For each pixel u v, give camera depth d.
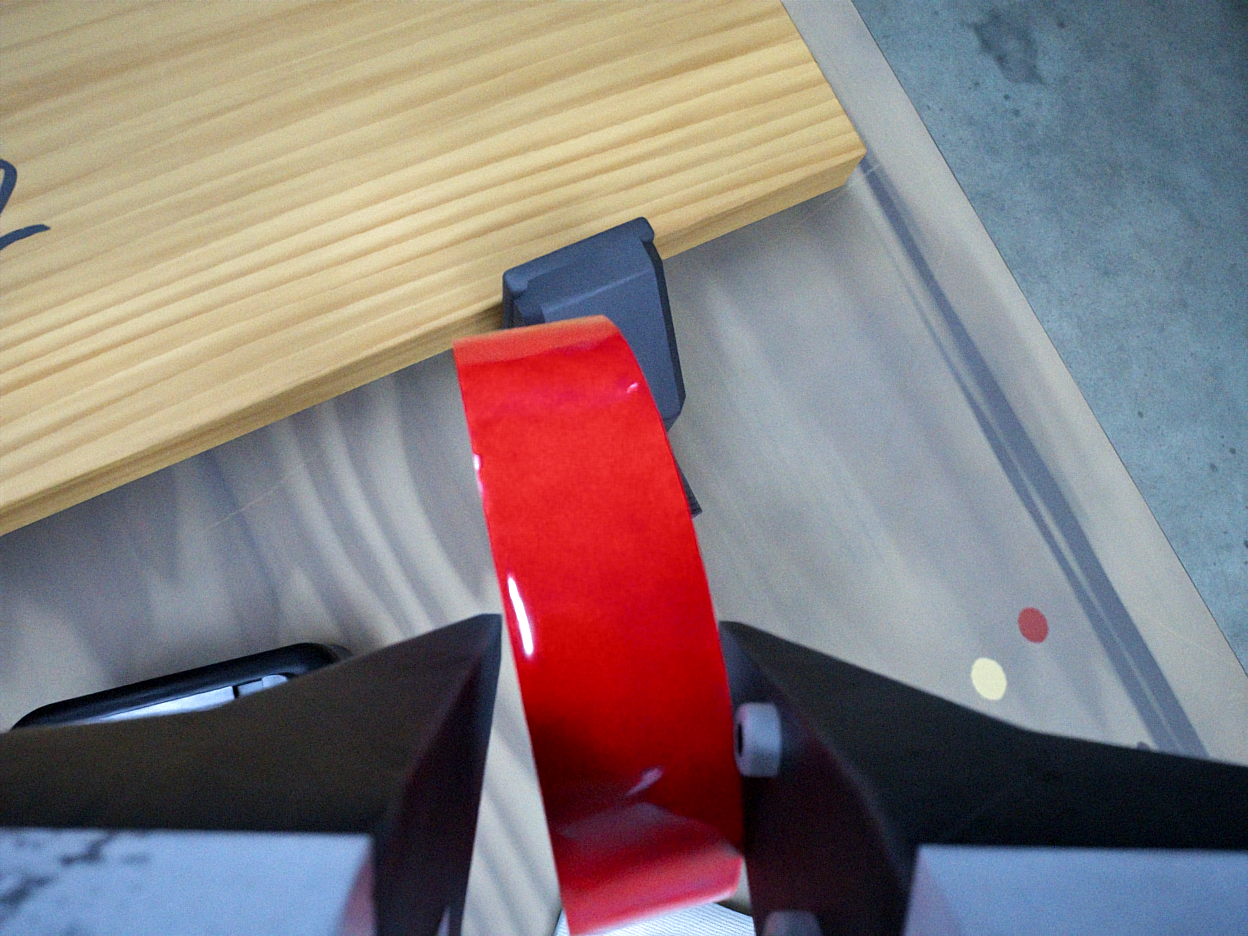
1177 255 1.231
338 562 0.269
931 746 0.059
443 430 0.282
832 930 0.055
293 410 0.222
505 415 0.081
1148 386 1.180
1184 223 1.244
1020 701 0.292
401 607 0.269
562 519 0.076
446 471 0.280
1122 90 1.277
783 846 0.068
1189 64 1.305
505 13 0.237
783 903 0.067
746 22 0.248
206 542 0.265
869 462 0.301
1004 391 0.315
